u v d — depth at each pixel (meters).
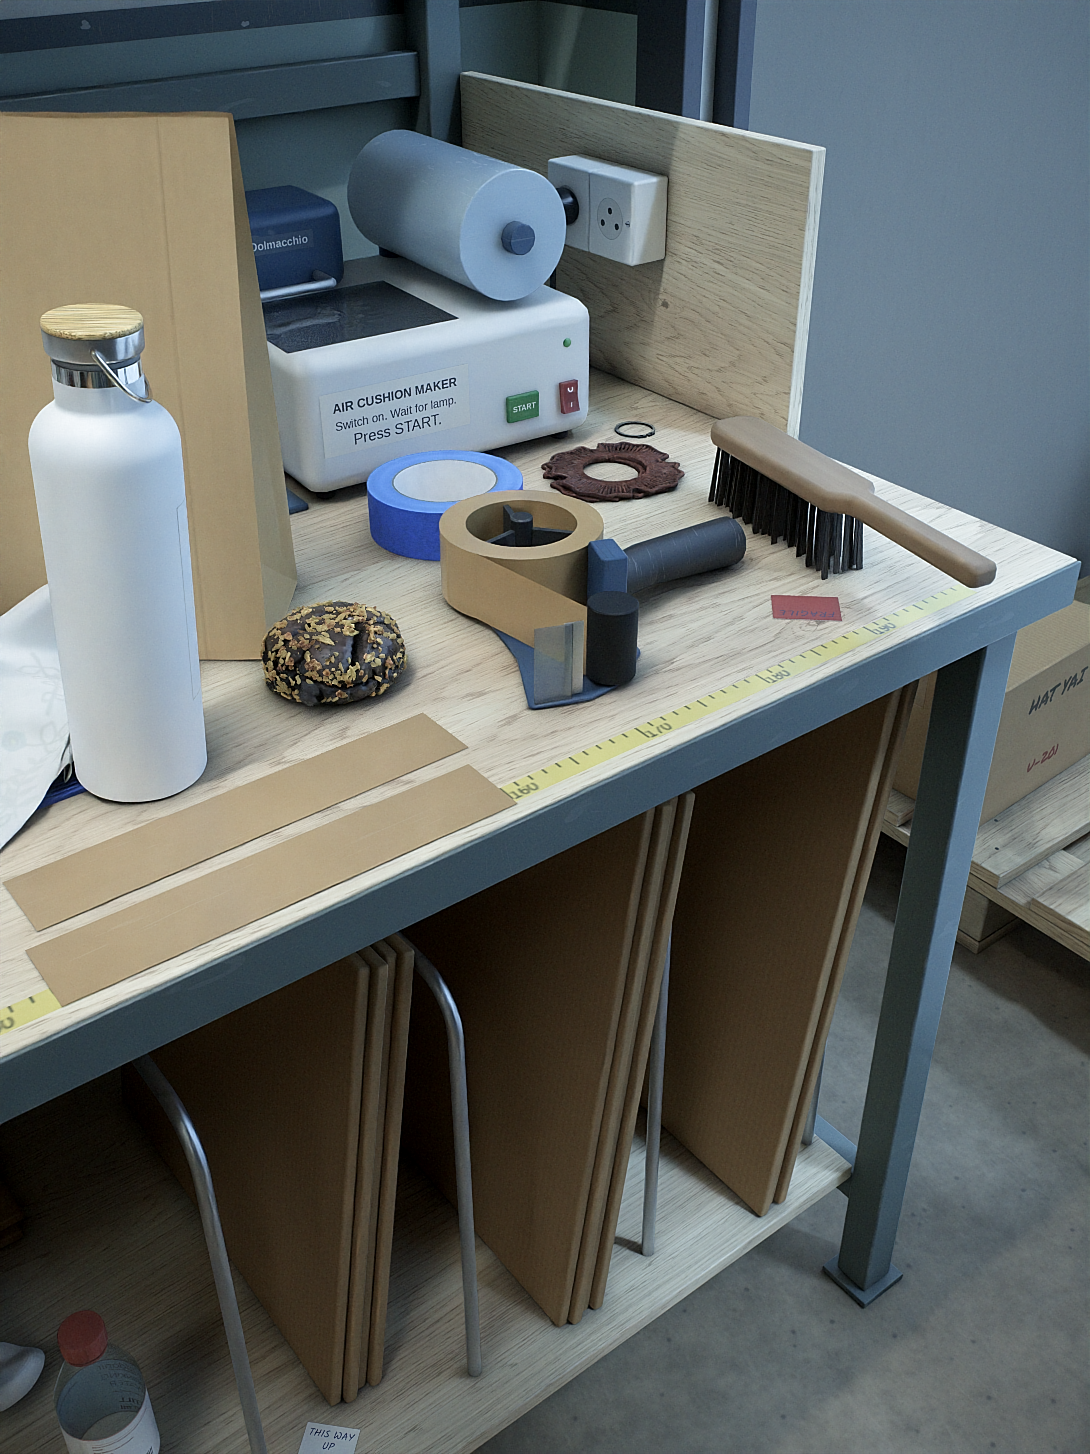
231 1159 1.283
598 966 1.110
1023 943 1.956
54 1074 0.651
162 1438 1.198
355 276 1.229
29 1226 1.377
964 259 2.082
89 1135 1.471
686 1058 1.416
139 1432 1.079
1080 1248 1.546
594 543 0.932
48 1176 1.427
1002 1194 1.606
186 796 0.795
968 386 2.225
